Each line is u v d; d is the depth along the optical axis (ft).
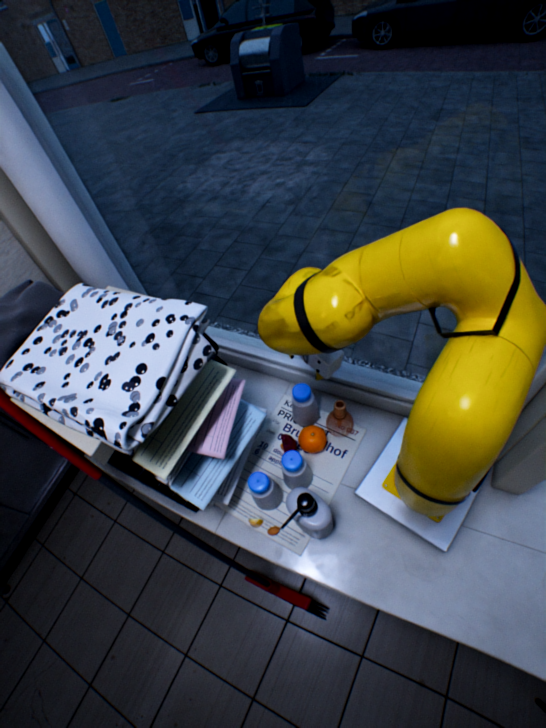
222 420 1.931
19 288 2.075
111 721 3.500
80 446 1.426
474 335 0.861
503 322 0.843
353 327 1.107
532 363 0.813
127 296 1.807
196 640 3.918
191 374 1.607
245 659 3.715
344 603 3.919
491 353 0.802
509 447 1.871
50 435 1.898
